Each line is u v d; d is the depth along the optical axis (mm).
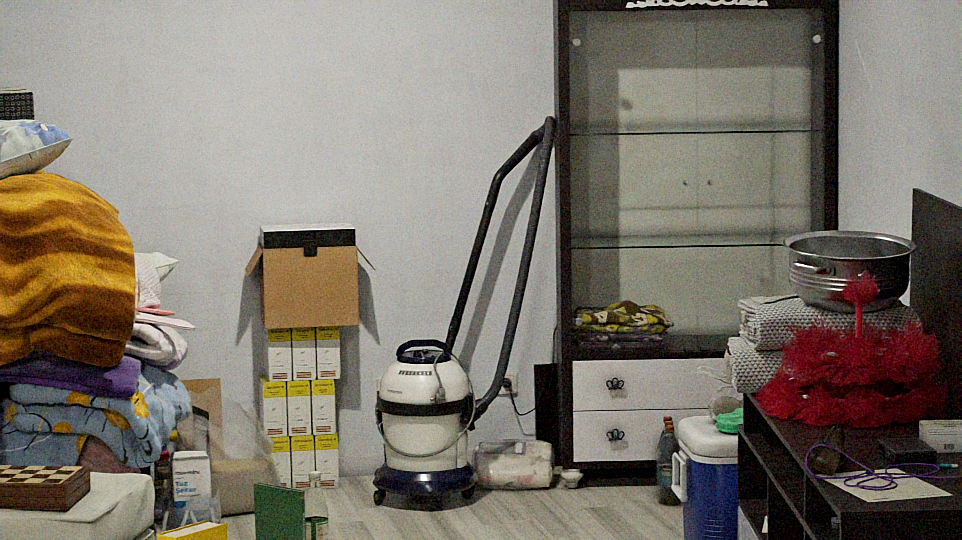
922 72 6467
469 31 8135
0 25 7803
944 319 6137
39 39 7835
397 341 8225
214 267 8058
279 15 7991
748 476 6594
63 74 7867
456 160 8185
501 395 8329
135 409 6496
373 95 8094
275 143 8046
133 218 7978
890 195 6960
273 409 7969
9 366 6476
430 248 8206
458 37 8129
